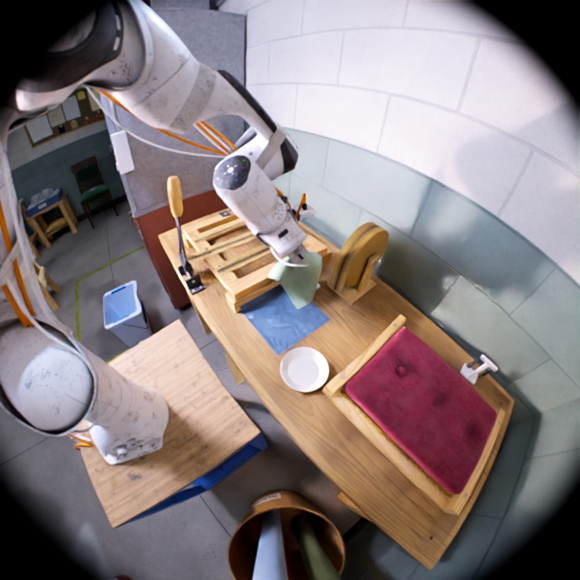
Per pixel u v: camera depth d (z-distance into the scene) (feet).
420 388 1.532
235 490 2.898
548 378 1.241
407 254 2.252
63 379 0.437
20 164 4.508
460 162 1.343
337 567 1.308
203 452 1.271
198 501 2.668
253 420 3.791
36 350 0.409
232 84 0.708
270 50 1.963
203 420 1.425
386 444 1.400
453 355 1.991
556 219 0.887
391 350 1.782
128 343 4.254
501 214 1.262
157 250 3.744
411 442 1.275
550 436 1.025
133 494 0.962
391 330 1.982
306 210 1.551
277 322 2.162
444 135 1.320
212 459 1.247
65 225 7.098
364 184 2.251
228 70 2.323
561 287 1.004
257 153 1.196
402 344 1.824
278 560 0.960
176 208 1.759
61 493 2.013
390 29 1.001
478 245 1.553
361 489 1.220
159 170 2.848
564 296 0.996
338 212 2.770
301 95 2.144
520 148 0.892
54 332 0.510
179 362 1.706
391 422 1.384
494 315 1.646
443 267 1.955
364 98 1.646
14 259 0.346
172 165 2.938
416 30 0.880
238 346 1.968
